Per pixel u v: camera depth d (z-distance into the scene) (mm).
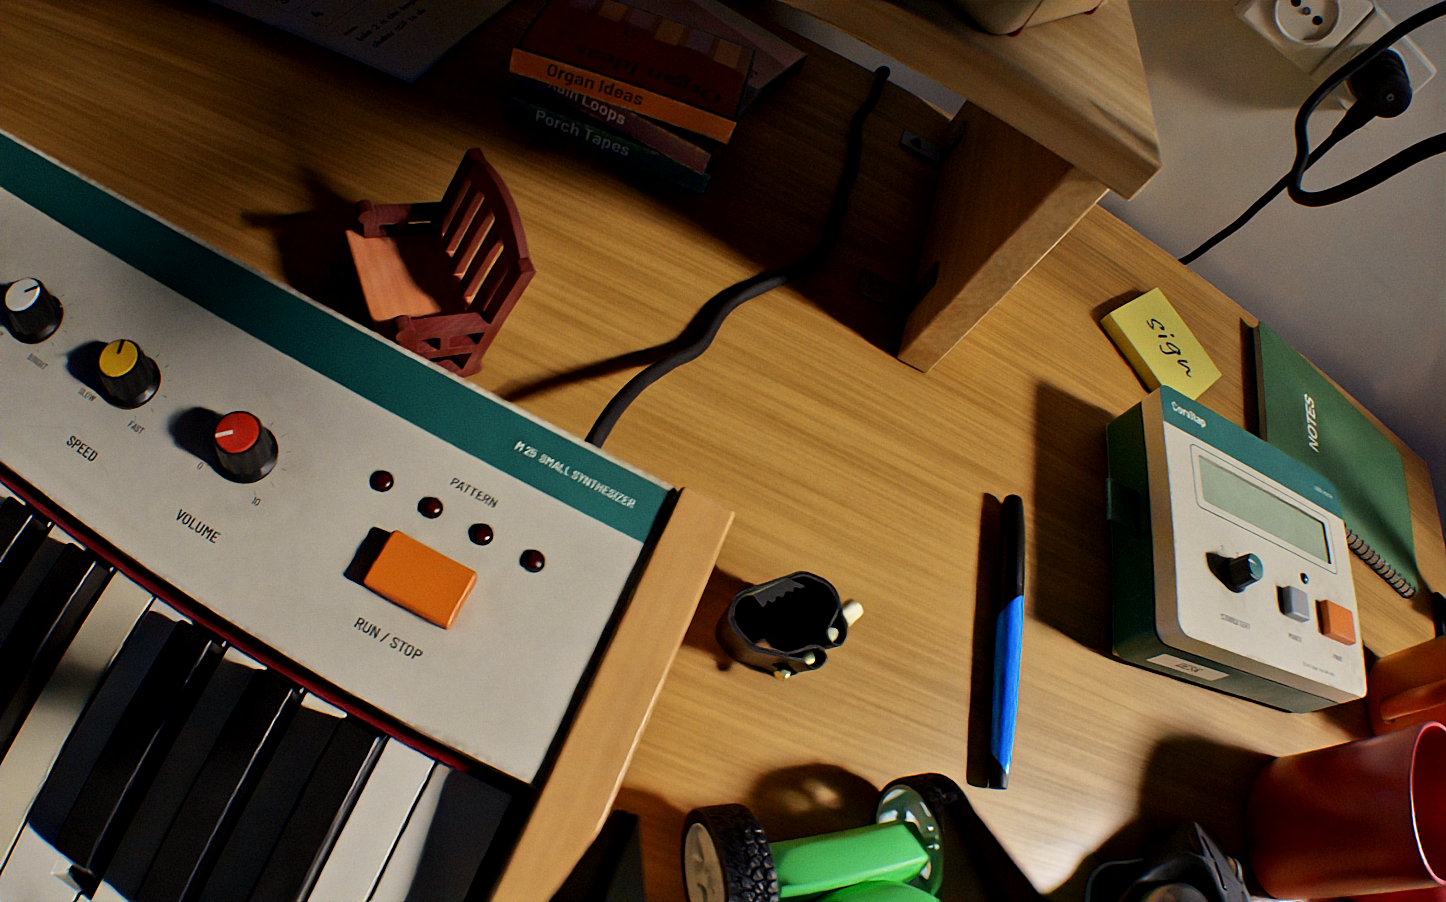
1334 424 495
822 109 455
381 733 188
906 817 262
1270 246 510
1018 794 290
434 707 182
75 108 289
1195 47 418
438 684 185
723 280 362
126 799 150
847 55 520
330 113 335
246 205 298
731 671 278
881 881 214
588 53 335
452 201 285
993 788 283
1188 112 456
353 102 343
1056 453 384
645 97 338
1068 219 277
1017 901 82
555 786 180
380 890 170
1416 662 362
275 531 188
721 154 404
